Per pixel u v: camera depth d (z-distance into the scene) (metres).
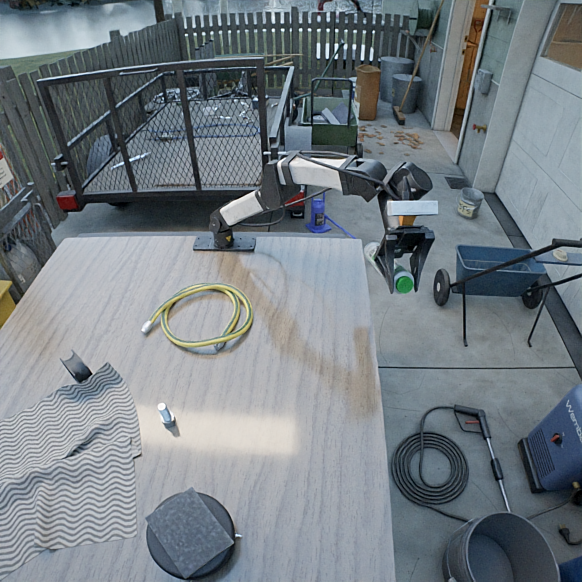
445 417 1.643
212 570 0.535
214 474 0.710
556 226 2.194
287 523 0.640
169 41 4.618
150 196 2.211
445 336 1.983
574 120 1.948
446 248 2.531
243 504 0.667
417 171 0.702
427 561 1.210
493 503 1.342
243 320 1.000
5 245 1.910
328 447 0.748
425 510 1.350
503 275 1.882
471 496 1.373
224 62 1.598
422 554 1.230
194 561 0.530
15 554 0.579
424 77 4.451
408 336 1.992
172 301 1.019
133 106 3.866
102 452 0.720
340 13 4.540
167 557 0.537
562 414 1.231
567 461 1.168
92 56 2.932
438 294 2.096
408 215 0.663
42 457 0.714
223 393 0.844
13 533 0.604
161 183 2.126
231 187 2.122
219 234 1.169
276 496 0.678
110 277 1.135
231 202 1.118
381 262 0.751
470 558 1.196
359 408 0.810
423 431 1.589
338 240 1.240
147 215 2.900
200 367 0.895
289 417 0.800
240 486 0.692
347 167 0.760
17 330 0.981
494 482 1.404
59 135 1.878
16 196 1.750
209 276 1.126
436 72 3.964
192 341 0.915
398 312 2.117
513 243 2.579
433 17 3.765
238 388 0.853
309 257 1.179
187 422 0.792
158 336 0.965
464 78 4.592
